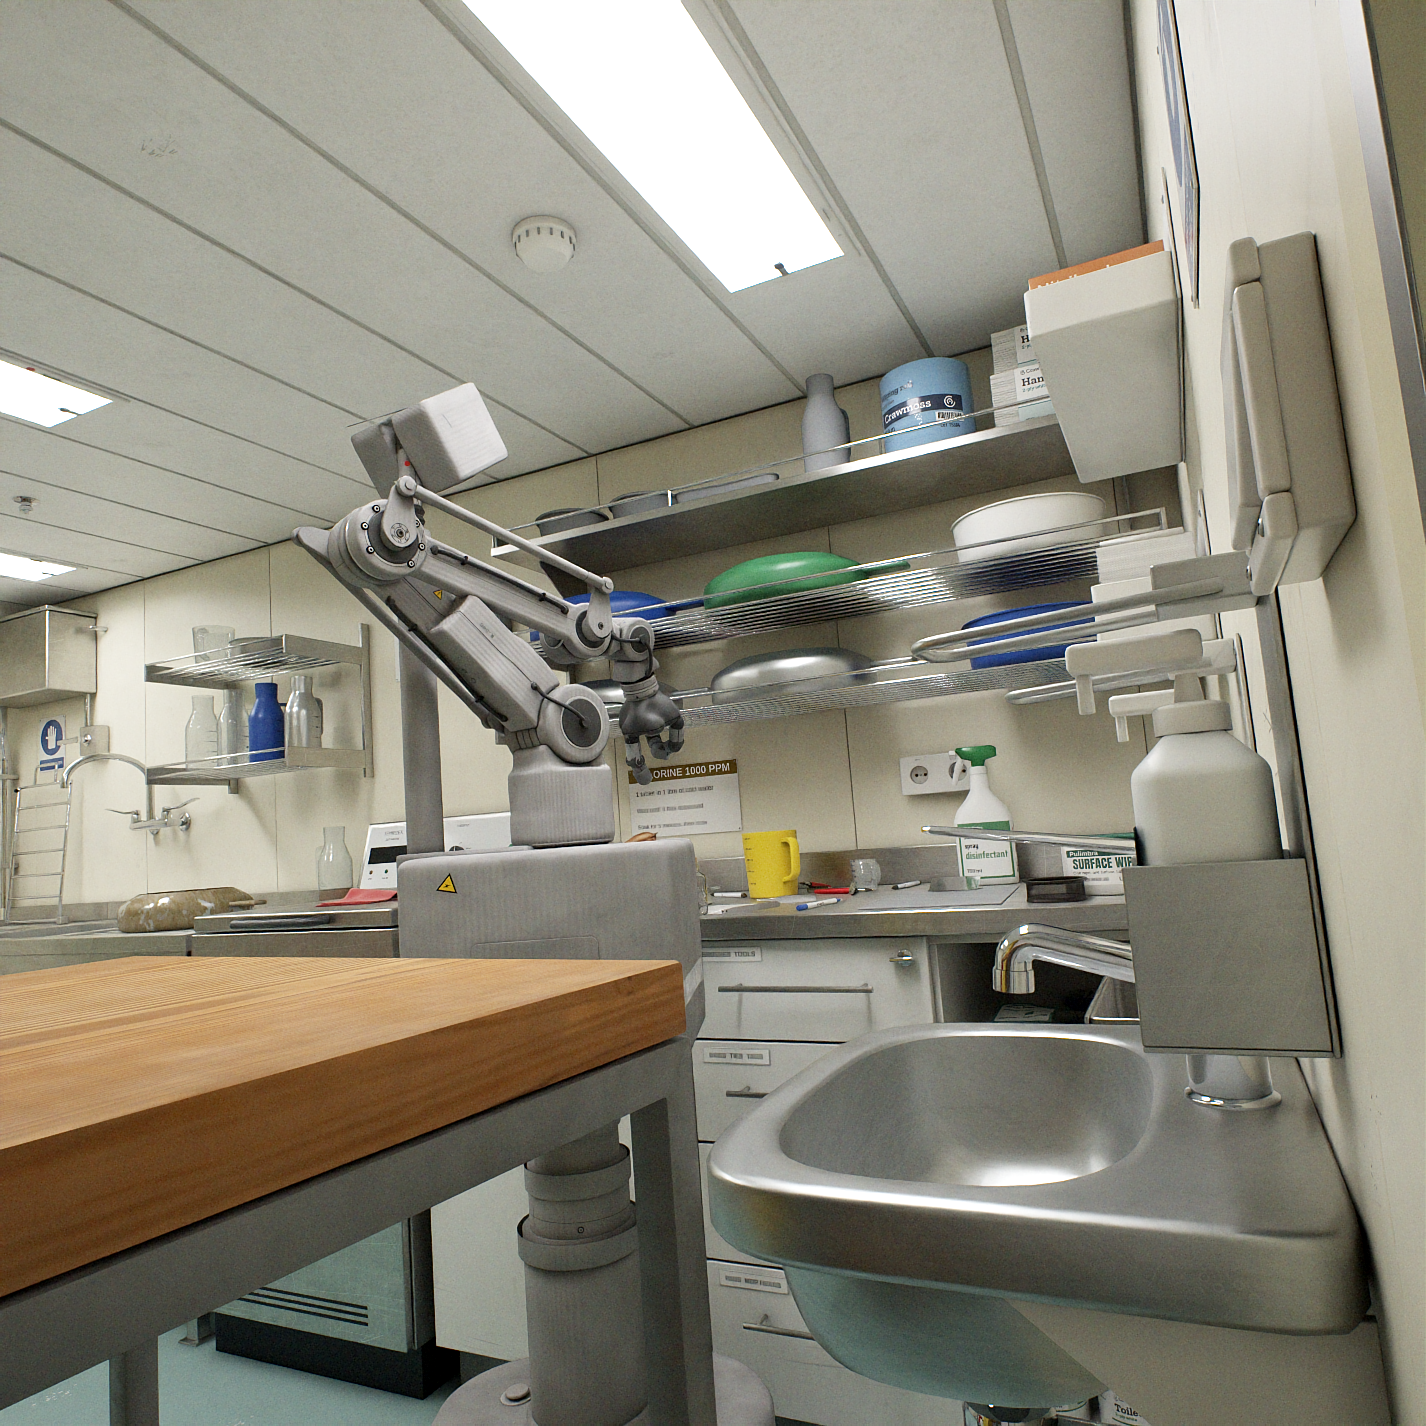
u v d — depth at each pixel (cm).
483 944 124.0
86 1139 24.8
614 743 247.8
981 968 181.2
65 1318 23.9
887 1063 81.1
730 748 233.2
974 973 175.4
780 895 199.6
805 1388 156.0
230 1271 27.4
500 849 136.1
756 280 179.4
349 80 126.6
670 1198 44.7
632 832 243.1
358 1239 30.8
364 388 210.2
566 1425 125.6
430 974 49.3
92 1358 24.2
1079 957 63.4
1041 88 137.2
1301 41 23.8
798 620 220.4
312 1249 29.5
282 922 201.7
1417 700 20.8
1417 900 23.3
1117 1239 43.5
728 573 203.2
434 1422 136.6
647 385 218.7
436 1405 186.7
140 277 165.1
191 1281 26.4
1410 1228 30.5
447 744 271.4
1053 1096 80.0
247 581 312.0
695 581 240.5
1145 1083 71.4
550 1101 38.7
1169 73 64.9
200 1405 192.9
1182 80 57.8
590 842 139.1
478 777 265.9
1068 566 188.6
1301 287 25.2
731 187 152.8
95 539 291.7
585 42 122.9
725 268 174.8
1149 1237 42.9
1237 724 90.9
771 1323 159.2
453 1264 187.7
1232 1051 43.5
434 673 141.4
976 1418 63.0
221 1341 213.5
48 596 346.5
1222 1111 57.7
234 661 274.5
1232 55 36.2
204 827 313.1
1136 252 92.5
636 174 148.2
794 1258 50.0
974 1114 82.0
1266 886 43.3
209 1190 27.2
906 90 135.6
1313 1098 60.5
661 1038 45.4
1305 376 25.0
